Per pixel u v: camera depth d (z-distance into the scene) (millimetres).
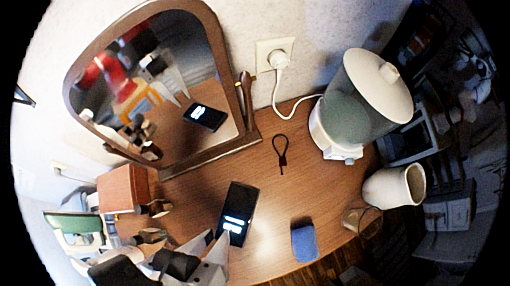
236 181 331
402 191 172
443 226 481
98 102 94
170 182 326
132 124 153
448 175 618
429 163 1049
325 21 209
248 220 290
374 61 178
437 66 595
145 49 92
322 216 299
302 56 295
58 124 90
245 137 350
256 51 235
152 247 255
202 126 234
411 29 504
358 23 218
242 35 201
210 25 106
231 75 174
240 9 154
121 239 246
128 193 235
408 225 900
